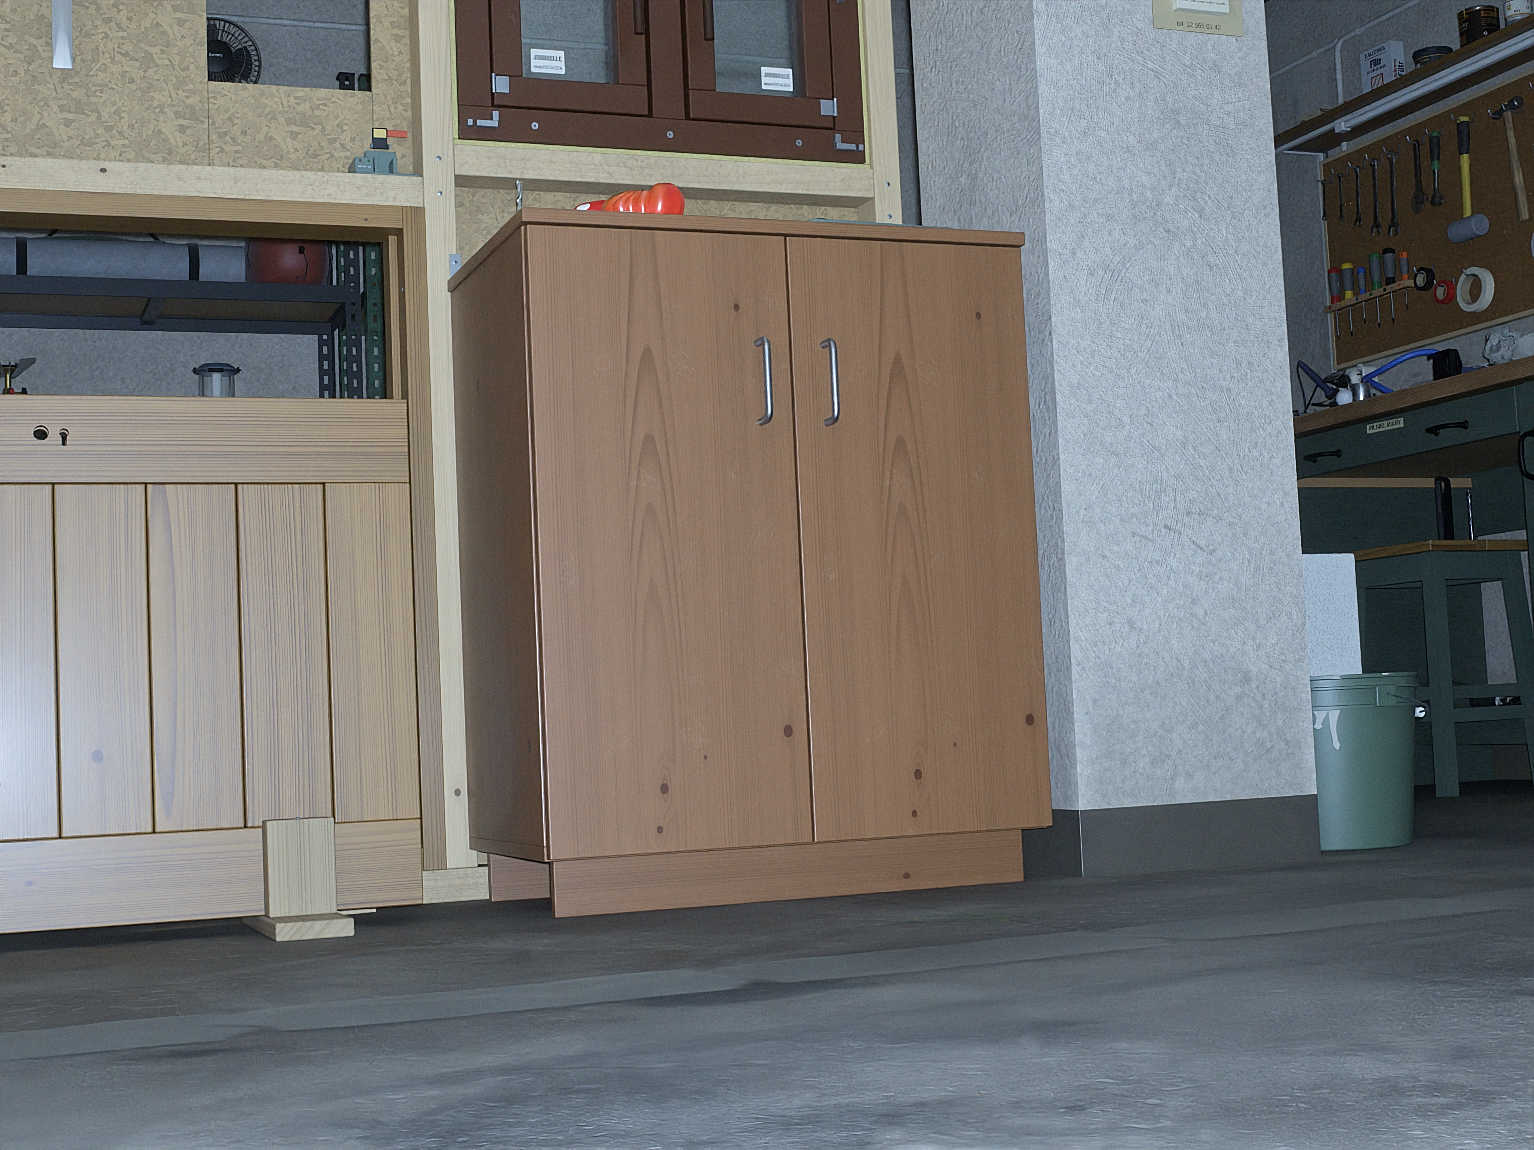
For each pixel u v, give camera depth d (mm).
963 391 2719
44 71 2804
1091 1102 1160
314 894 2457
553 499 2502
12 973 2126
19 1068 1464
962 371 2721
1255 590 2892
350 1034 1572
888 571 2656
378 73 2975
